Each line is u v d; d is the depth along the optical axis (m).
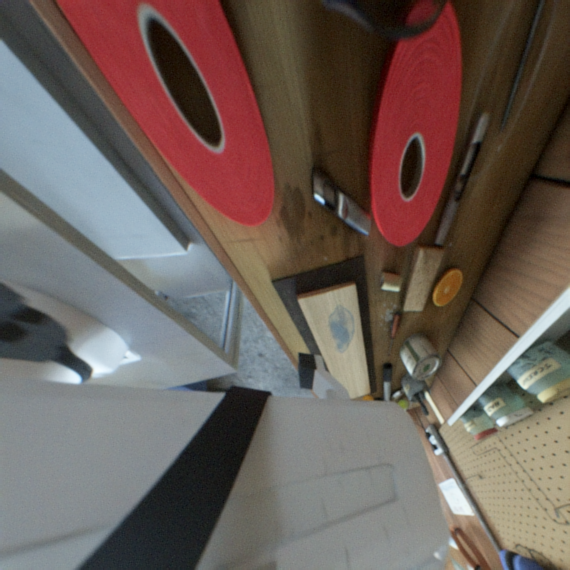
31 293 0.370
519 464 0.467
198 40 0.194
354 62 0.225
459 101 0.247
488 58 0.252
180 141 0.218
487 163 0.307
